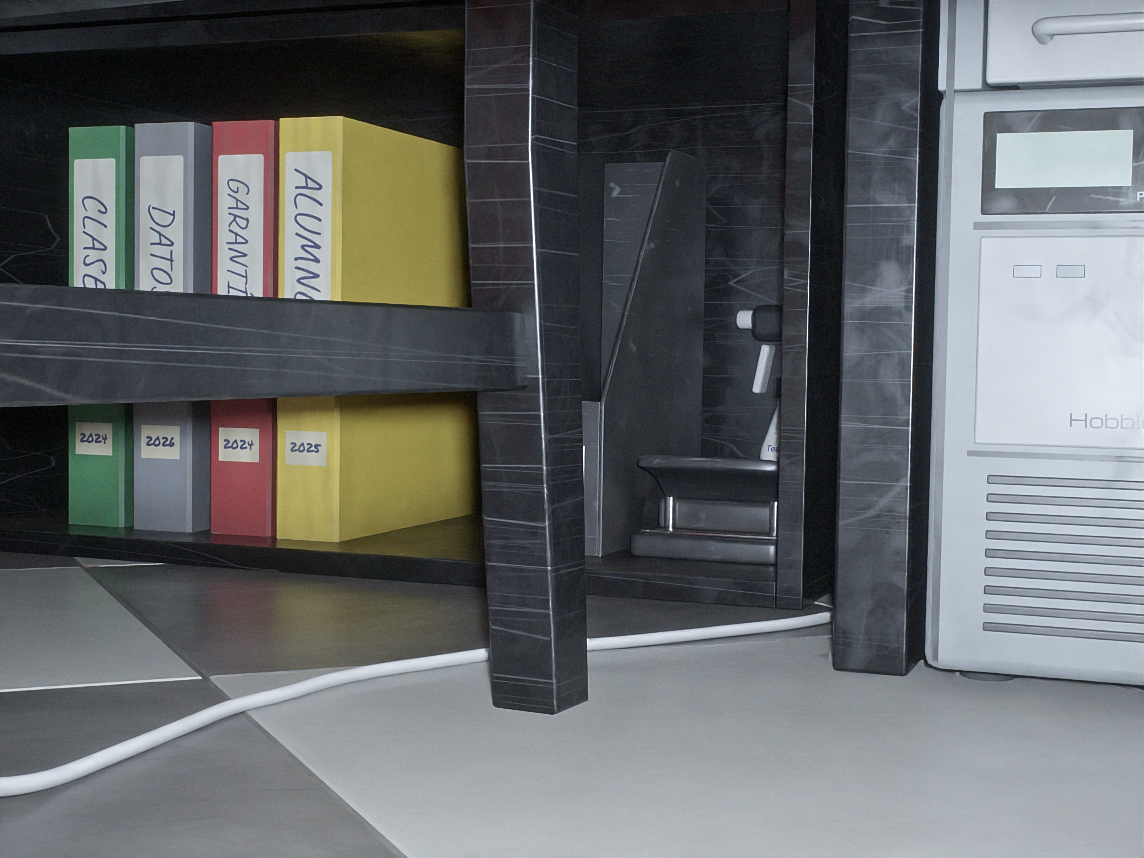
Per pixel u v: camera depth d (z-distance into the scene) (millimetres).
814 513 1107
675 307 1347
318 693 805
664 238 1314
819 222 1091
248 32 1212
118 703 776
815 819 604
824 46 1088
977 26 803
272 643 936
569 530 767
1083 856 564
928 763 688
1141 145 778
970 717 776
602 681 845
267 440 1286
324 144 1250
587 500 1202
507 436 752
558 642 762
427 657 866
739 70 1305
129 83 1423
